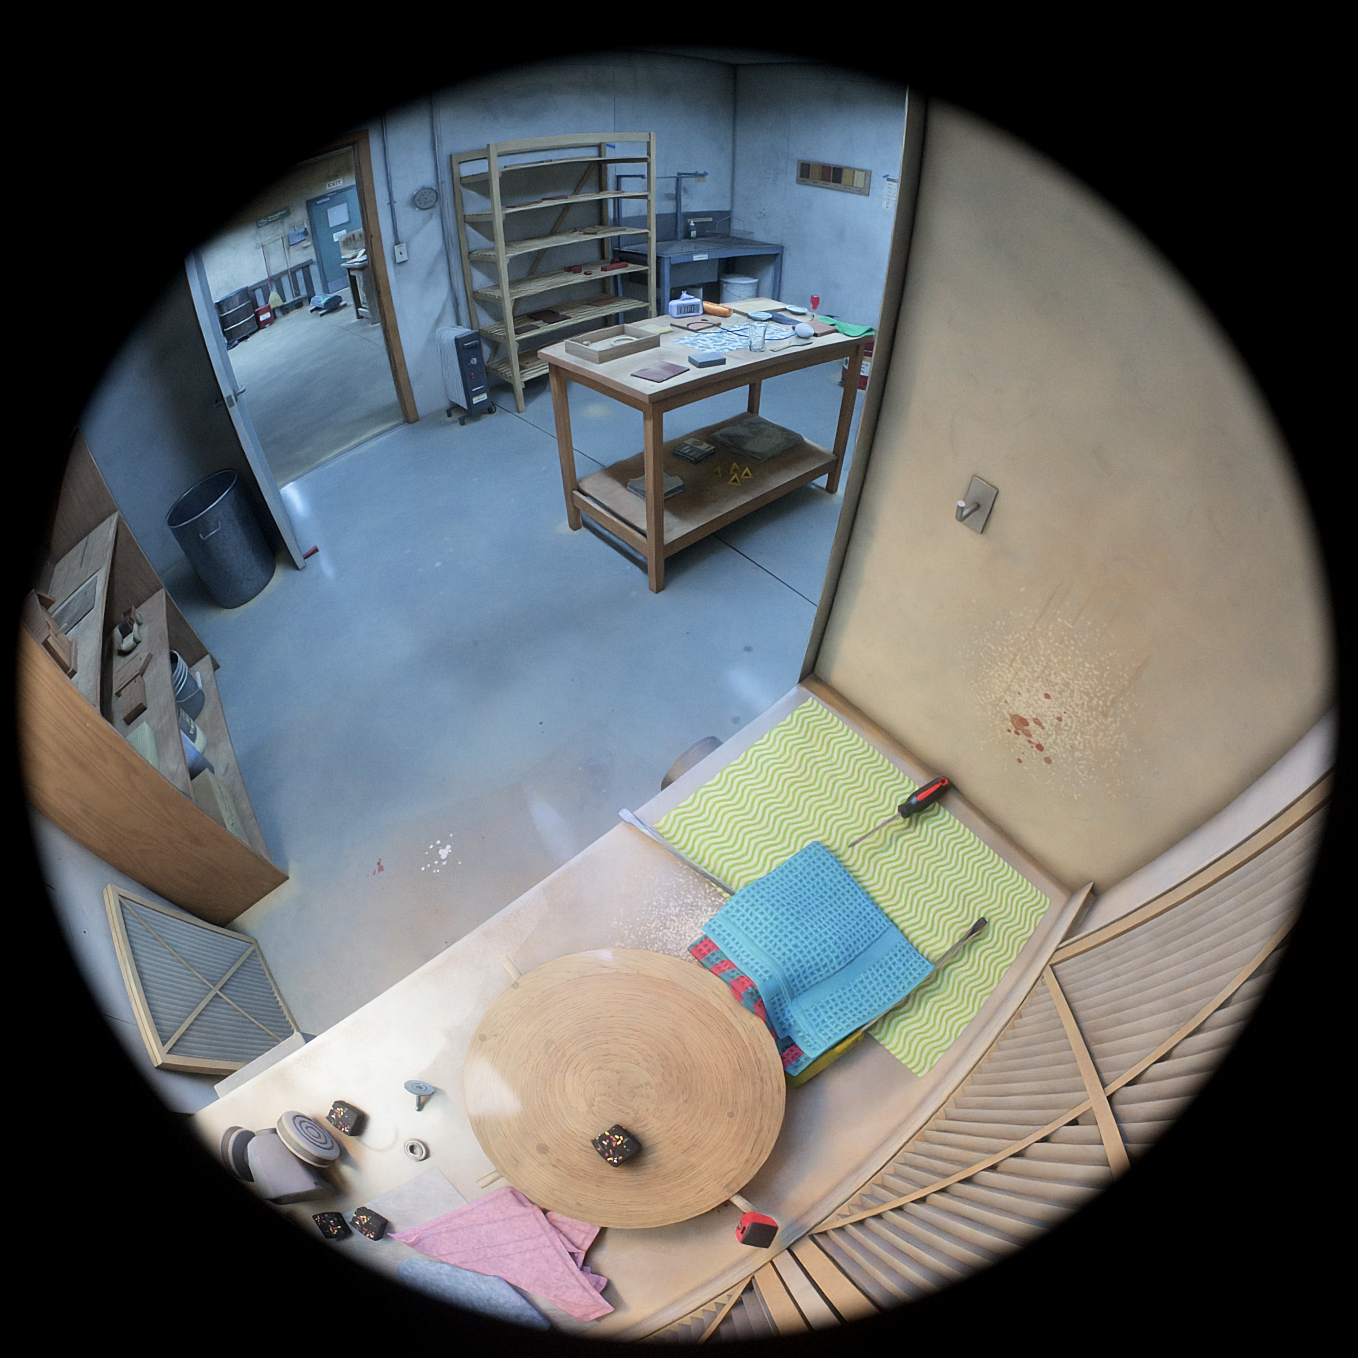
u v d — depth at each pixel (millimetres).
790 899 675
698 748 895
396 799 1716
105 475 1818
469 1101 509
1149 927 410
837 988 618
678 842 762
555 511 2578
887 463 596
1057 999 477
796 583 2299
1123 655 477
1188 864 434
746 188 3238
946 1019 605
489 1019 573
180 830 1097
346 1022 586
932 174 321
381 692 1965
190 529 1823
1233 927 258
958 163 294
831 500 2658
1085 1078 299
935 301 423
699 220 3414
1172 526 364
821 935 637
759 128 2710
